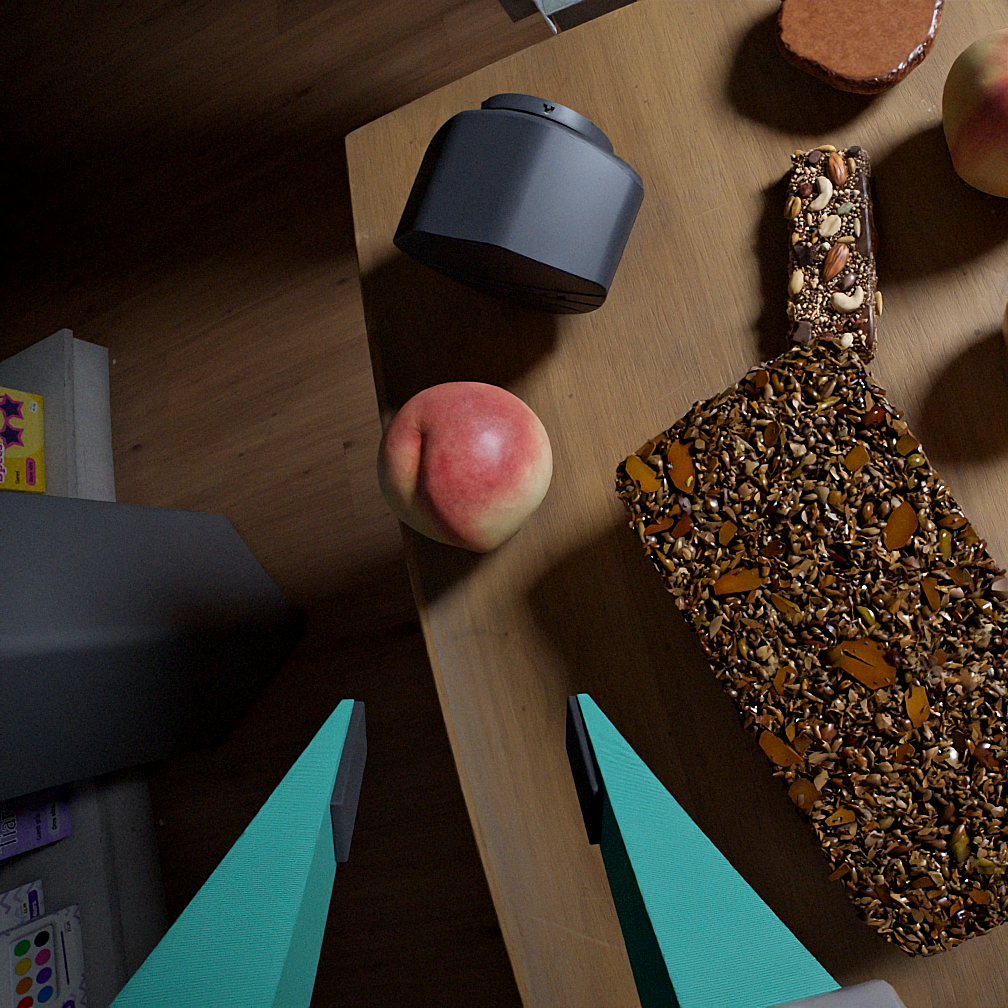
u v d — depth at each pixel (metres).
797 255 0.363
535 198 0.324
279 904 0.082
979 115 0.311
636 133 0.418
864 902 0.265
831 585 0.291
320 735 0.121
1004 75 0.306
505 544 0.384
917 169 0.381
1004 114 0.303
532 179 0.323
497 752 0.363
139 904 1.291
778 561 0.297
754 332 0.380
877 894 0.266
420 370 0.415
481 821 0.358
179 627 1.097
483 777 0.362
